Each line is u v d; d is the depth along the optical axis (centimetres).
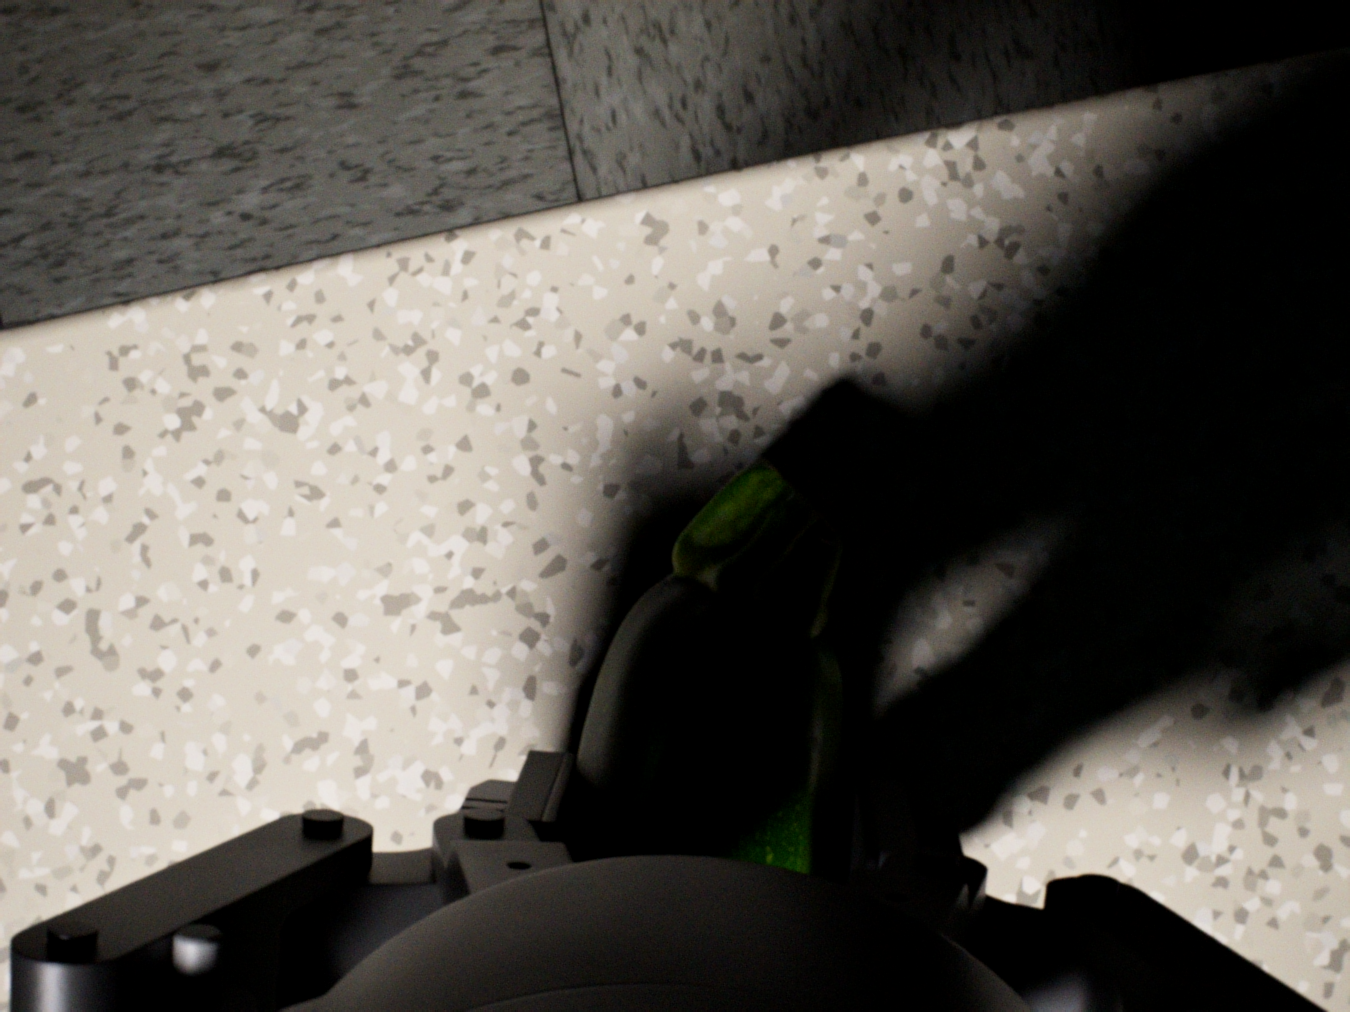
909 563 30.9
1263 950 30.1
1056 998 24.0
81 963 19.7
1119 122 31.6
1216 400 31.1
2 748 31.0
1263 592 30.7
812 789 27.6
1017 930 24.3
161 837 30.8
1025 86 107.6
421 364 31.5
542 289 31.6
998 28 108.0
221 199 108.1
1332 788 30.4
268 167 108.2
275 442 31.4
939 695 30.7
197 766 30.9
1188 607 30.8
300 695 31.0
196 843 30.8
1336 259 31.3
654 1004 13.2
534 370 31.4
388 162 108.1
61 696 31.1
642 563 31.1
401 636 31.0
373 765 30.8
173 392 31.5
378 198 107.9
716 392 31.3
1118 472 31.0
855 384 31.3
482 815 25.1
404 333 31.5
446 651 31.0
